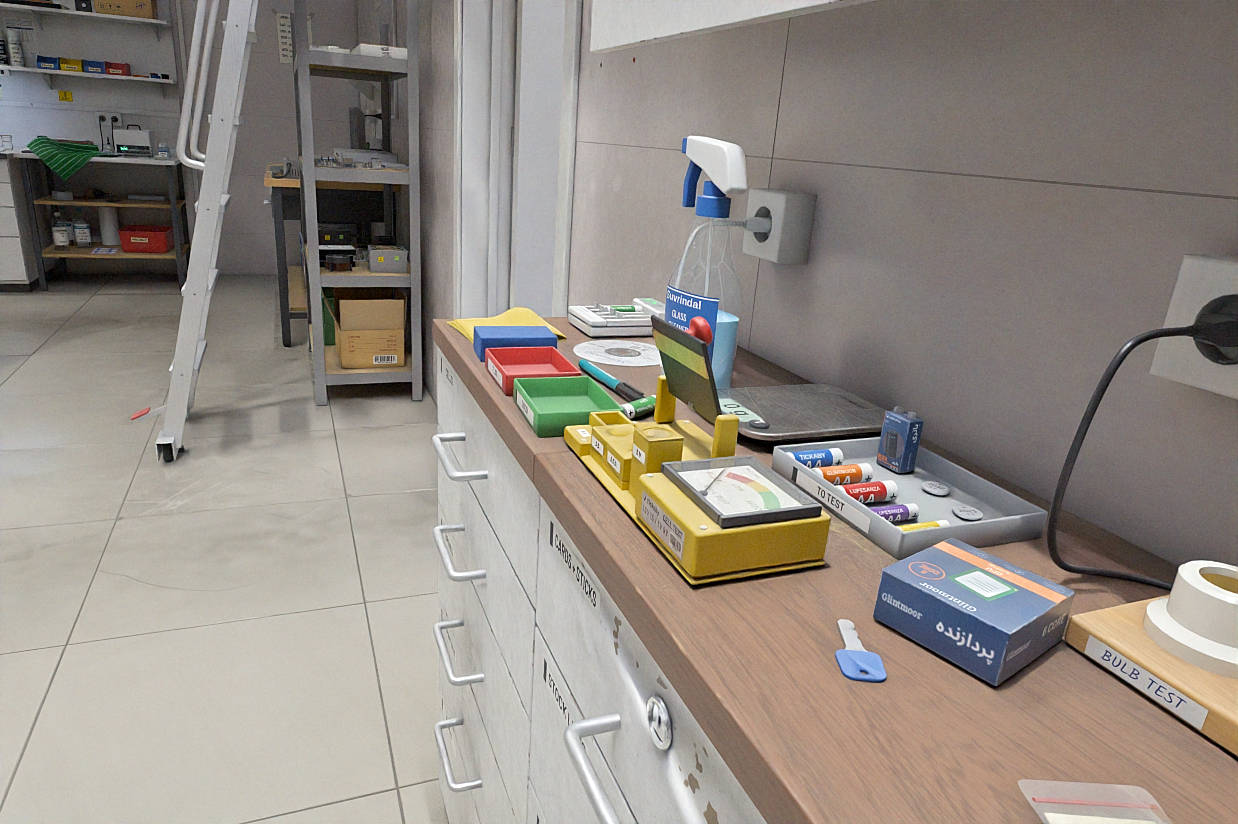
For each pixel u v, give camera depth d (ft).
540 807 2.304
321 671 5.407
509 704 2.582
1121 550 1.761
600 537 1.651
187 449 8.774
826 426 2.244
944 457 2.243
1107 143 1.811
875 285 2.557
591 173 4.848
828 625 1.400
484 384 2.591
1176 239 1.683
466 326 3.264
